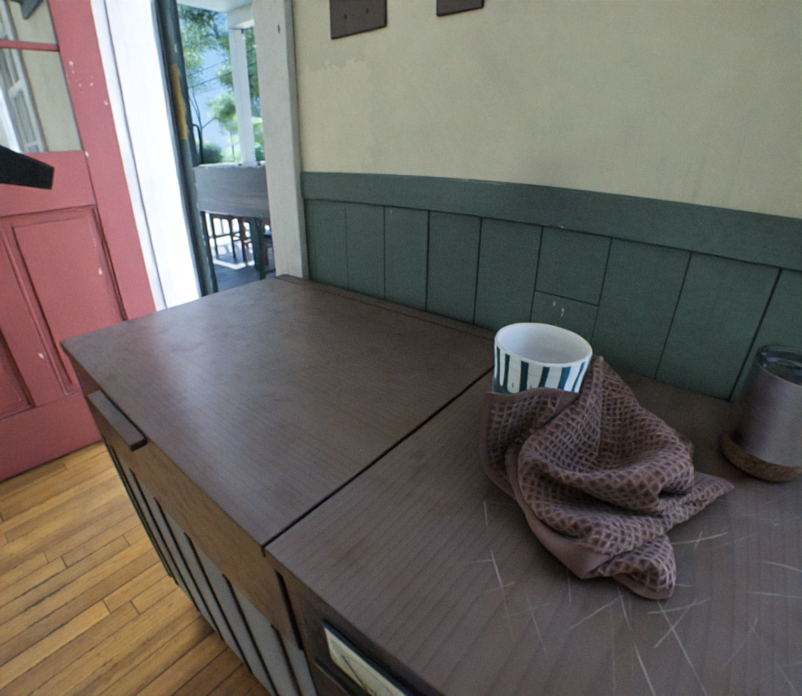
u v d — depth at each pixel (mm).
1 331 1128
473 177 556
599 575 242
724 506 299
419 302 698
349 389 458
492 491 323
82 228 1211
